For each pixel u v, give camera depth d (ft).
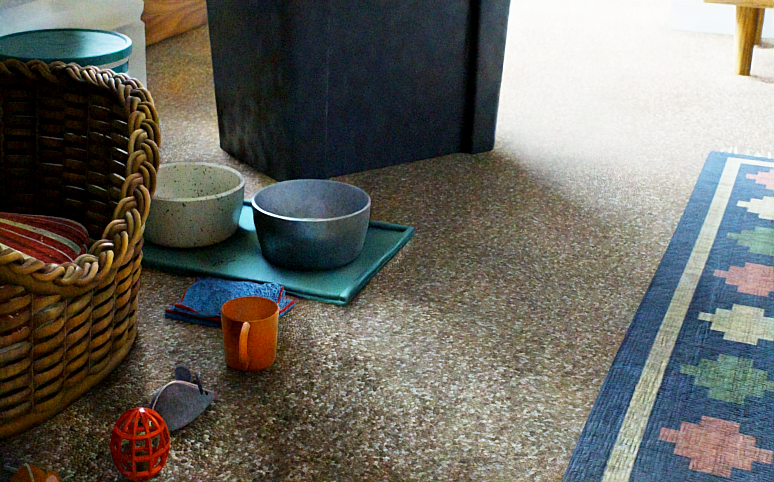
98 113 3.623
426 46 4.916
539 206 4.549
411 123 4.971
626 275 3.932
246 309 3.344
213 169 4.304
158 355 3.312
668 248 4.117
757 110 5.978
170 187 4.302
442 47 4.967
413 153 5.017
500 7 5.029
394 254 4.038
